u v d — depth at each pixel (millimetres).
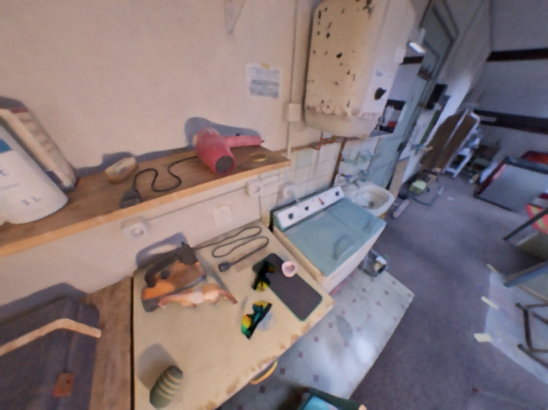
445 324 1085
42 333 305
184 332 439
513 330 1010
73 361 314
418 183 2722
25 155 198
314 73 500
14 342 285
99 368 360
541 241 1522
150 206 277
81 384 306
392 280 1415
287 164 430
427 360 917
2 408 213
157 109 382
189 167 388
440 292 1296
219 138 356
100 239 458
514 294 1234
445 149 2428
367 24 335
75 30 235
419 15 724
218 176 347
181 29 319
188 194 313
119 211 248
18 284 372
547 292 1136
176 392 314
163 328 442
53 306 357
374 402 778
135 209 263
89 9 231
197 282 566
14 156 183
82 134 317
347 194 1154
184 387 339
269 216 922
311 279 602
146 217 519
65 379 279
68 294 475
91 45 256
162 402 287
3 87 219
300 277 605
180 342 417
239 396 805
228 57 405
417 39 723
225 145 348
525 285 1249
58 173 271
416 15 712
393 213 2179
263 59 458
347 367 917
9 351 274
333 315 1190
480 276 1403
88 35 247
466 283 1351
